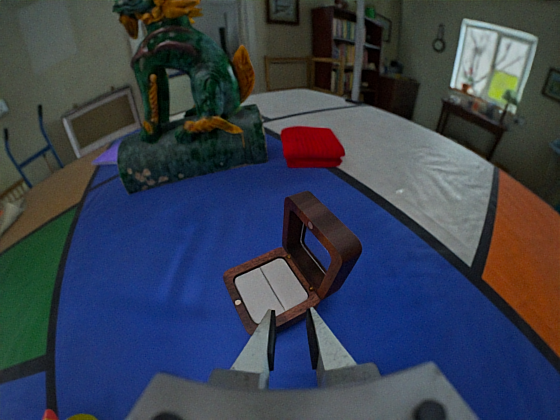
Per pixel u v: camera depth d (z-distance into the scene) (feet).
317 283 0.440
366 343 0.386
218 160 0.959
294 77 5.282
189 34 0.596
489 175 0.948
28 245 0.603
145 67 0.612
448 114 6.014
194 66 0.698
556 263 0.331
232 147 0.942
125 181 0.856
